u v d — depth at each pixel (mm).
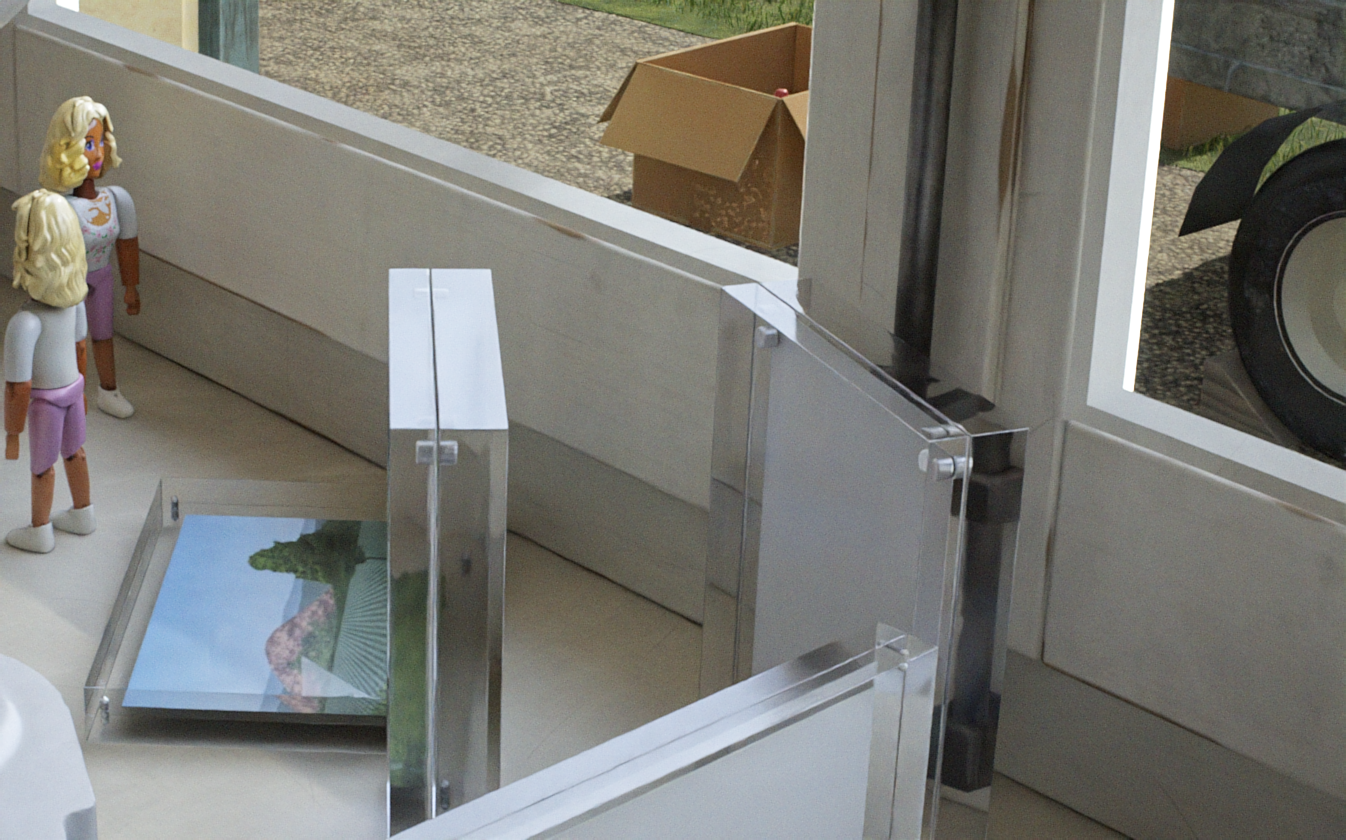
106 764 883
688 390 947
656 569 1004
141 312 1224
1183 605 808
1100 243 806
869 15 844
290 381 1149
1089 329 816
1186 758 840
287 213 1098
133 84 1160
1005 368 838
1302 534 770
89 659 950
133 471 1103
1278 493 776
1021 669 882
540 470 1040
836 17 855
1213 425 807
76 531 1045
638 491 1001
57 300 989
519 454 1047
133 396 1178
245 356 1170
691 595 993
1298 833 814
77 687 931
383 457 1113
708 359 936
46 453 1012
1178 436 804
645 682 953
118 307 1238
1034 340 827
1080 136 795
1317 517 766
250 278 1128
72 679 936
